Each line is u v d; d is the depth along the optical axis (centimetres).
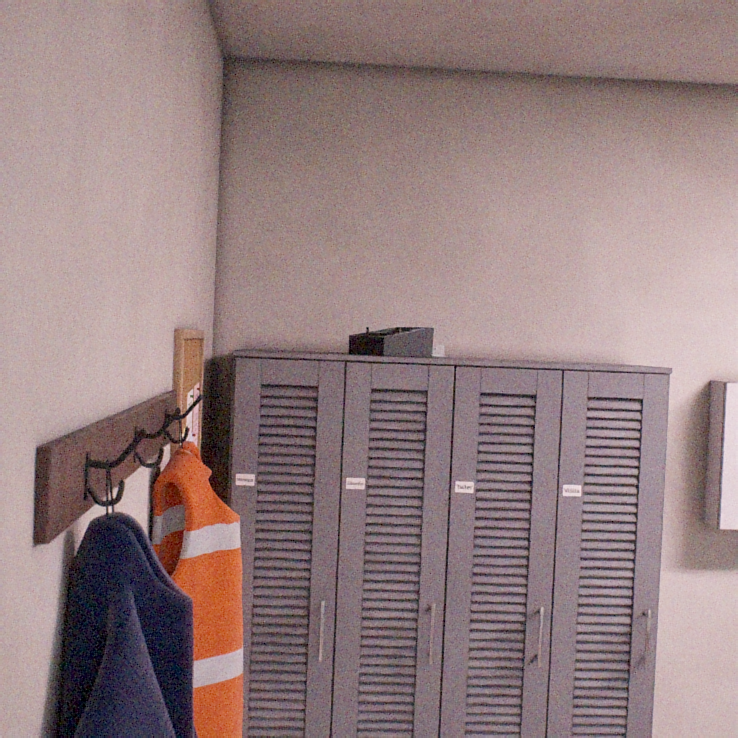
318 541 330.9
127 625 138.5
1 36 102.3
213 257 365.6
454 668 334.3
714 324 386.9
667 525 387.8
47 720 134.3
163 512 226.8
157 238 220.8
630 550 337.7
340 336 379.5
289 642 331.5
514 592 335.0
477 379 332.4
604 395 334.7
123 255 179.1
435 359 331.5
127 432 179.3
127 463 180.6
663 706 389.4
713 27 316.2
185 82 259.7
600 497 336.1
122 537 142.1
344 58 369.8
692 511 388.2
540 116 381.5
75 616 140.9
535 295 383.0
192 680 147.8
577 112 382.2
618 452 335.9
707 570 389.0
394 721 334.8
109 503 145.0
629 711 337.7
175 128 243.6
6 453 110.5
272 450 329.8
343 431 330.8
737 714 391.0
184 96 258.9
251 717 332.4
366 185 378.7
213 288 371.0
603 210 383.6
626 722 338.1
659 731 389.6
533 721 336.1
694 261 385.9
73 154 136.9
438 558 333.1
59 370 133.9
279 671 332.5
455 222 380.7
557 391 333.9
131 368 192.8
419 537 333.5
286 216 377.4
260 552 330.7
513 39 338.2
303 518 330.8
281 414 329.6
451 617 333.8
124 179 176.9
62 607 141.0
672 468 387.3
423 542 332.7
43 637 130.5
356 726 333.0
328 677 332.1
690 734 390.2
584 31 326.2
